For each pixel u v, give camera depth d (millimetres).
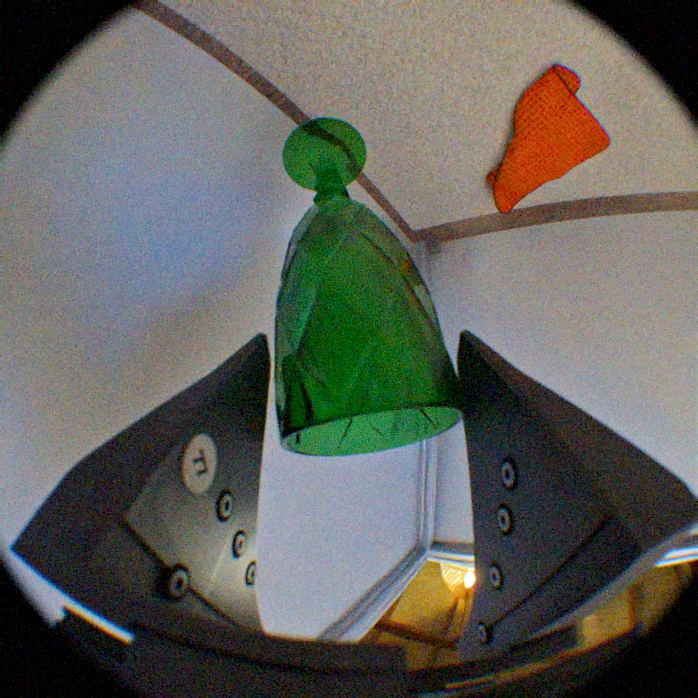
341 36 187
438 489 554
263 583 214
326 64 223
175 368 184
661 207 335
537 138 277
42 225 100
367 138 342
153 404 166
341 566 316
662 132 185
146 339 166
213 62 195
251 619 60
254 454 78
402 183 438
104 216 137
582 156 297
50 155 94
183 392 59
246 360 75
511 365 66
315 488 296
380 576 397
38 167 89
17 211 83
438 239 620
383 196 479
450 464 551
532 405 51
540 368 484
